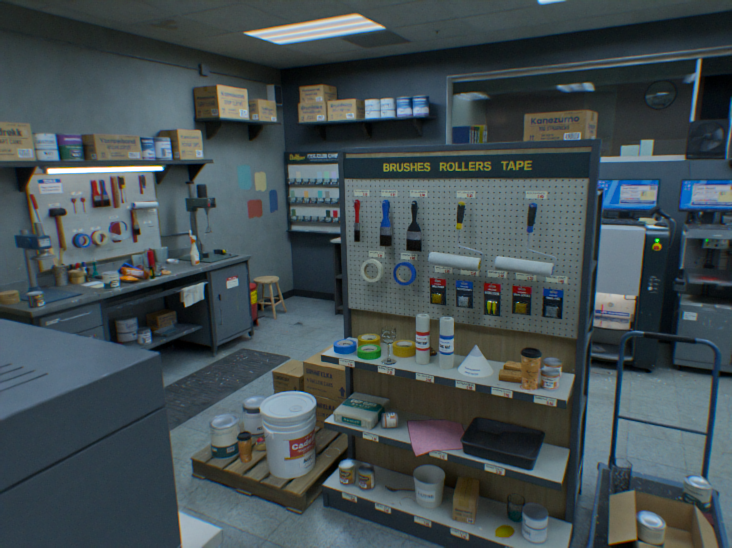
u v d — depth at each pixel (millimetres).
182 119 5012
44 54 3851
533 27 4547
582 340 2172
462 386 2174
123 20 4078
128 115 4494
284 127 6412
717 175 4455
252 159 5948
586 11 4091
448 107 5445
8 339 1189
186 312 4852
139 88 4569
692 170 4530
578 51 4747
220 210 5561
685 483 2411
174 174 4979
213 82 5327
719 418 3525
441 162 2301
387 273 2552
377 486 2648
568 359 2254
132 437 1041
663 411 3628
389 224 2445
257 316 5669
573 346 2232
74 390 924
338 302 6012
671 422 3480
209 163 5366
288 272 6750
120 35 4373
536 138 2258
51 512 908
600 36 4643
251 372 4394
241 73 5678
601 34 4637
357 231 2508
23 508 865
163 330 4626
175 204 5019
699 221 4506
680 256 4253
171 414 3702
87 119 4174
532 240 2190
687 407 3680
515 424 2433
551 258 2169
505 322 2320
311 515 2637
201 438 3392
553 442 2364
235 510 2689
